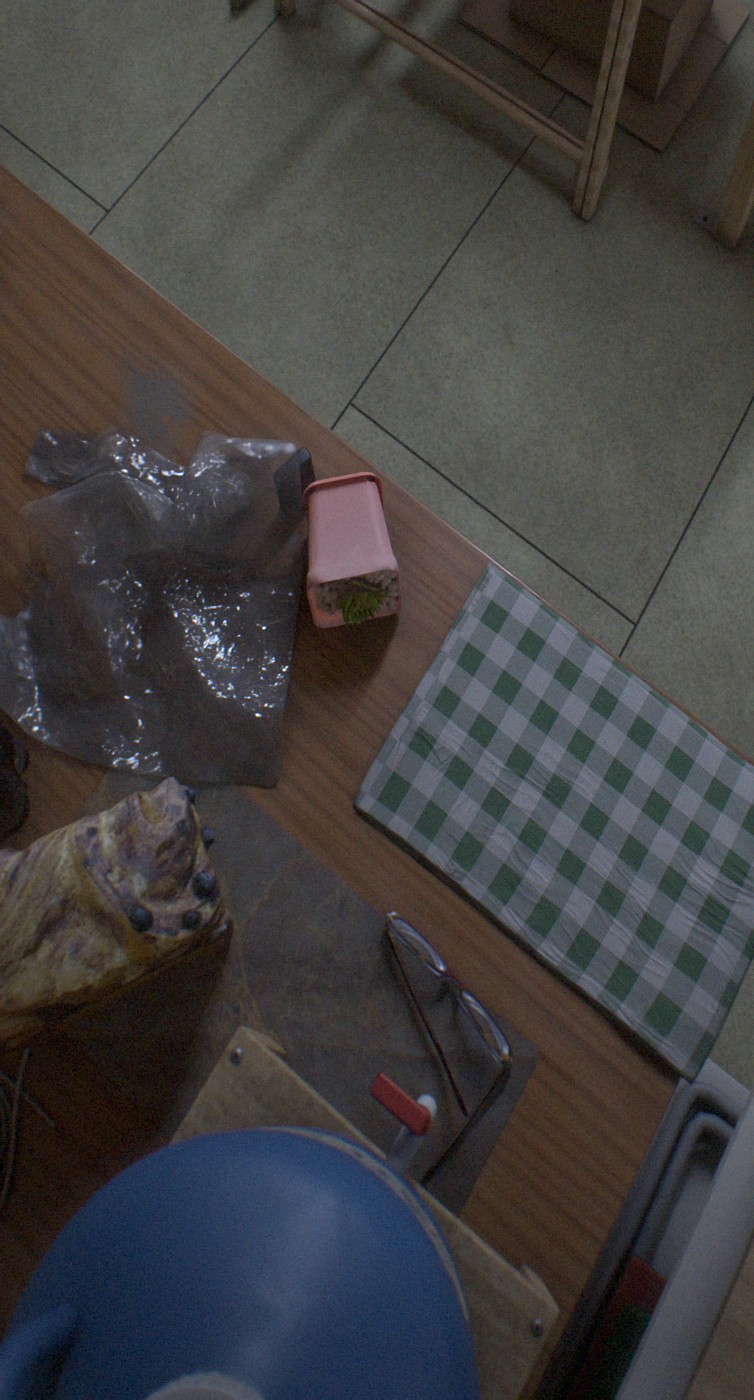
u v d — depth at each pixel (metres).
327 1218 0.473
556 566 1.885
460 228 2.144
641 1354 0.762
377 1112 0.833
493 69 2.309
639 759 0.953
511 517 1.915
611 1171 0.827
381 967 0.877
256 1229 0.463
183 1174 0.479
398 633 0.990
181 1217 0.465
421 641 0.989
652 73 2.231
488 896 0.901
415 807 0.925
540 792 0.937
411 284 2.087
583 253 2.140
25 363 1.071
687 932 0.891
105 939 0.745
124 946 0.745
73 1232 0.471
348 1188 0.487
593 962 0.885
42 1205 0.789
